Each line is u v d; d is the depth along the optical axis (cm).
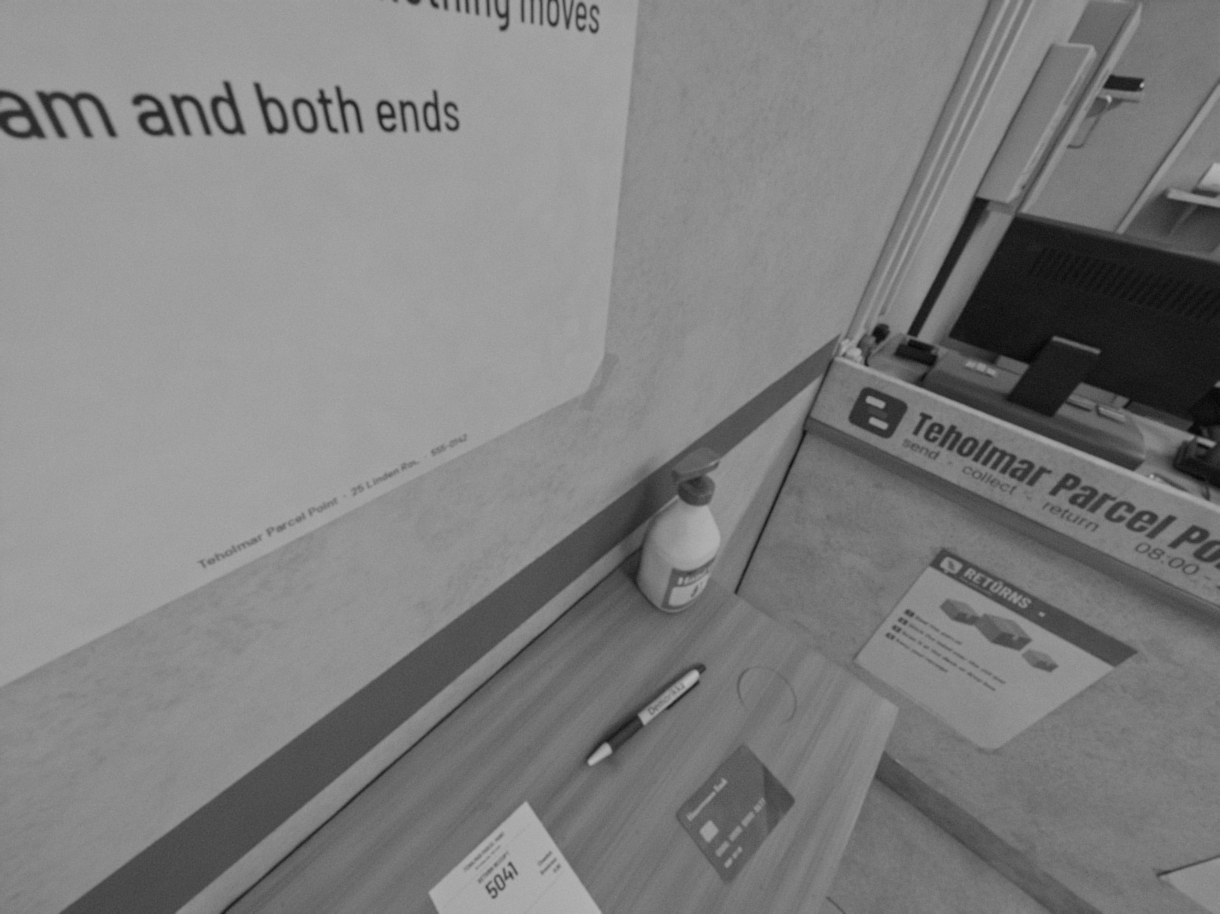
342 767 35.0
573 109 23.3
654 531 49.0
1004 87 91.6
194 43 13.4
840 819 39.8
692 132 30.9
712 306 44.4
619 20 22.9
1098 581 80.2
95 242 13.7
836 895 112.9
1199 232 201.9
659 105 27.6
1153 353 83.2
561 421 35.1
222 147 14.8
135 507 17.4
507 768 40.2
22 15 11.2
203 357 16.9
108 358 15.1
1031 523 80.2
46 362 14.1
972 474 82.9
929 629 103.5
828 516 107.9
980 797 113.6
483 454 30.5
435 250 21.4
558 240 26.4
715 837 37.9
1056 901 112.0
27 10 11.2
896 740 122.8
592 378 35.1
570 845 36.7
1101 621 82.3
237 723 25.9
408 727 39.4
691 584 50.1
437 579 33.0
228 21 13.7
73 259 13.5
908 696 114.3
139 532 17.9
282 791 31.3
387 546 28.0
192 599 20.9
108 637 19.1
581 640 49.5
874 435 90.9
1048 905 113.9
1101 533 74.8
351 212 18.2
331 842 35.5
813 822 39.4
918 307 144.8
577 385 34.2
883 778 131.2
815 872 37.0
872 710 47.0
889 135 57.7
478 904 33.7
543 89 21.6
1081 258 82.2
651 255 33.8
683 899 35.0
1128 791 91.3
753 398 66.3
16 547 15.5
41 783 19.8
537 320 28.1
